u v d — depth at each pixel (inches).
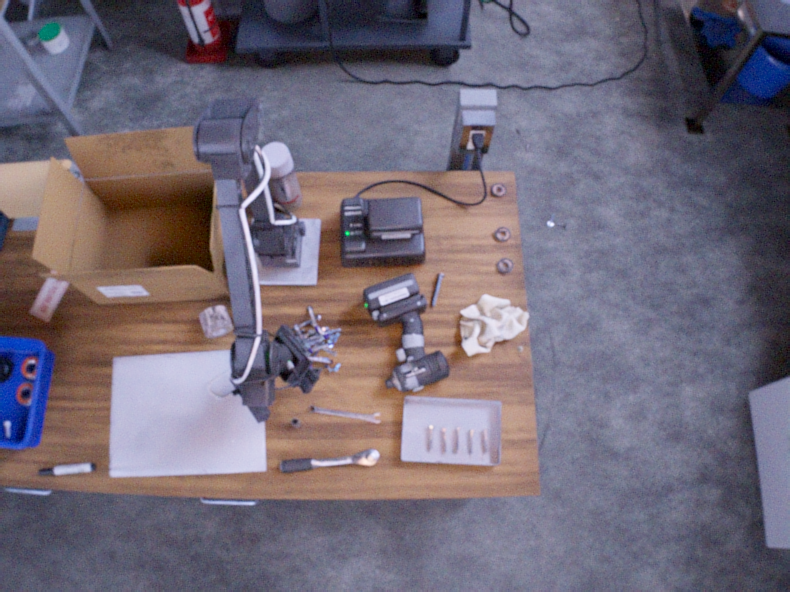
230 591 76.16
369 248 54.34
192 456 50.65
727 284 91.03
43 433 51.02
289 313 54.98
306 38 98.26
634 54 106.09
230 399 52.34
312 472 50.34
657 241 93.37
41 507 79.15
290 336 49.96
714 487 80.70
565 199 95.66
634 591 76.17
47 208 47.07
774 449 76.05
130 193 55.18
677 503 80.06
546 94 102.53
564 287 90.69
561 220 94.41
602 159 98.26
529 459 50.77
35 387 49.57
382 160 97.77
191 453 50.73
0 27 70.93
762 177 97.73
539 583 76.75
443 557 77.95
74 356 53.45
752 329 88.56
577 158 98.25
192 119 100.52
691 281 91.15
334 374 53.15
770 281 91.26
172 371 53.11
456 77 103.52
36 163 51.38
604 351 87.41
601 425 83.82
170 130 48.89
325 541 78.56
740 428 83.48
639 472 81.58
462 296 55.61
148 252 56.58
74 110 101.53
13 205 52.95
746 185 97.11
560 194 95.95
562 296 90.21
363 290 52.62
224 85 102.90
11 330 54.21
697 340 87.98
